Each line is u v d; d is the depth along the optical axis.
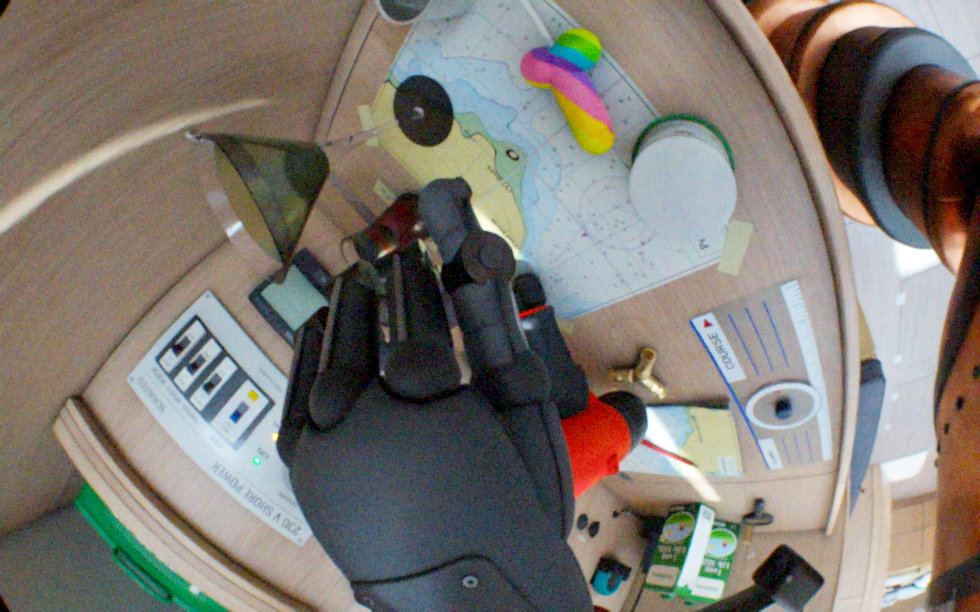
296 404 0.062
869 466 0.975
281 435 0.055
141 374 0.219
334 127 0.305
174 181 0.175
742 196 0.170
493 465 0.051
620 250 0.251
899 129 0.114
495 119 0.225
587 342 0.346
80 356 0.141
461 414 0.052
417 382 0.052
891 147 0.138
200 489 0.235
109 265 0.146
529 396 0.067
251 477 0.276
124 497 0.148
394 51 0.213
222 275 0.322
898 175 0.141
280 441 0.055
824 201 0.122
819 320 0.181
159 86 0.096
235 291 0.330
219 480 0.249
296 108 0.256
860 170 0.196
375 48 0.216
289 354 0.357
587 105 0.165
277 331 0.345
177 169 0.169
